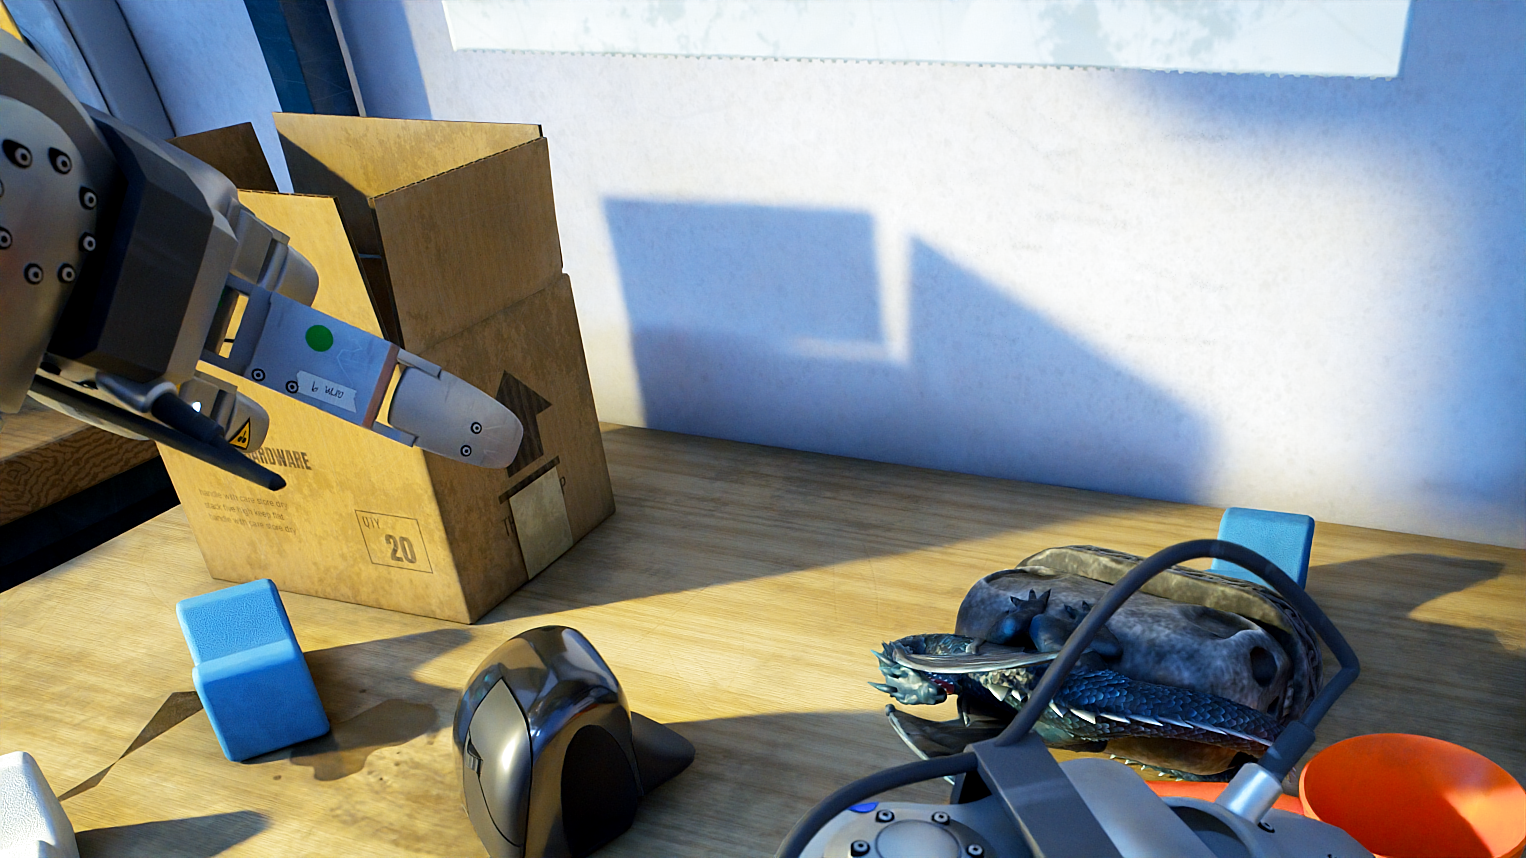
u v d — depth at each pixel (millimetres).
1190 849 263
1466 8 648
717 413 958
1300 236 737
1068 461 871
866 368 890
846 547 815
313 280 493
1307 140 708
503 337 729
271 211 622
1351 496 811
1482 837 523
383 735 662
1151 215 762
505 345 732
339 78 886
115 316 285
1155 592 585
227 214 391
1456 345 738
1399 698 659
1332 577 762
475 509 733
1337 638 300
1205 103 717
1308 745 303
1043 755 269
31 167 256
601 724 558
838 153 813
